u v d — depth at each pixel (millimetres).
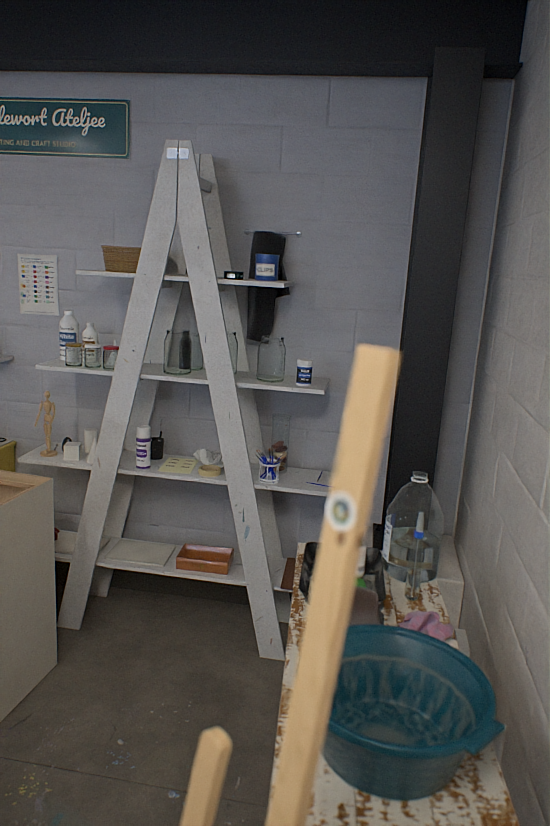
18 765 2284
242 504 2831
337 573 635
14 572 2465
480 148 2752
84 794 2179
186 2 2718
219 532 3363
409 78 2744
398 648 1505
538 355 1871
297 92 2823
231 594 3428
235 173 2947
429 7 2575
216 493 3313
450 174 2417
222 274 2942
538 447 1776
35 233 3165
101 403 3303
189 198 2575
